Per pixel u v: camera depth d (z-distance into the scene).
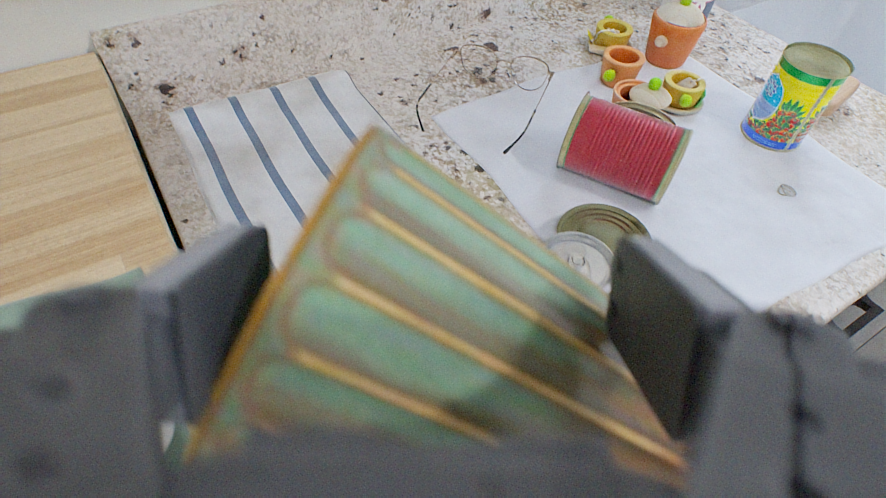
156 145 0.619
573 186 0.605
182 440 0.327
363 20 0.732
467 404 0.094
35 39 0.564
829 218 0.590
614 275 0.108
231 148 0.612
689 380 0.075
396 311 0.089
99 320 0.060
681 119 0.697
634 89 0.641
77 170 0.475
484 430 0.094
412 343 0.090
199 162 0.592
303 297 0.084
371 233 0.091
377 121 0.659
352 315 0.087
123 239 0.427
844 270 0.543
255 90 0.697
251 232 0.098
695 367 0.074
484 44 0.798
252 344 0.082
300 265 0.084
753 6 1.061
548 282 0.109
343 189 0.091
